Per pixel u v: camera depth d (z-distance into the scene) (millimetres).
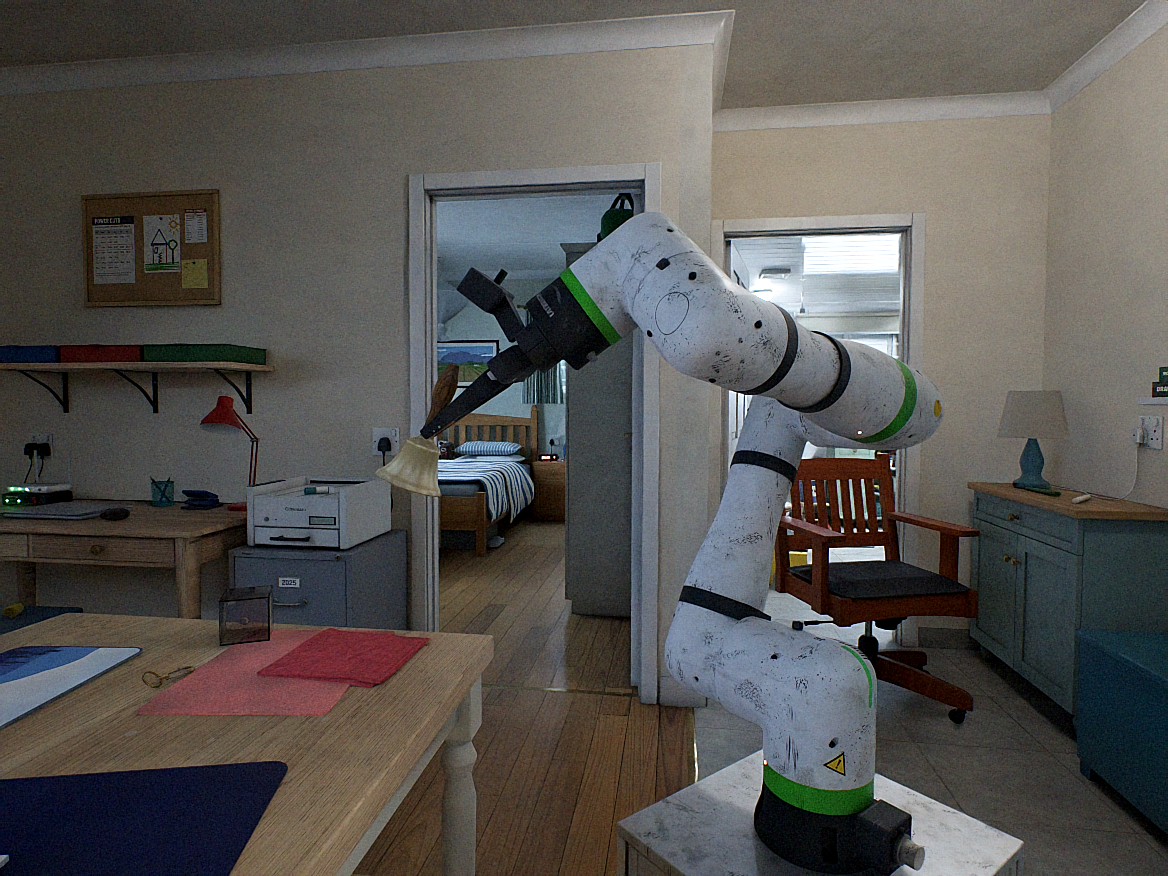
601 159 2519
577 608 3665
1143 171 2415
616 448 3599
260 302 2740
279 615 2267
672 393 2516
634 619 2697
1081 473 2767
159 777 709
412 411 2651
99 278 2820
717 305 619
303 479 2620
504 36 2513
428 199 2649
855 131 3138
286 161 2699
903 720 2438
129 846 598
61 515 2360
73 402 2882
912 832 847
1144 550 2217
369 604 2352
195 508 2598
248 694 911
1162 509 2242
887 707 2543
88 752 763
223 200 2745
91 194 2807
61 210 2854
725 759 2163
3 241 2900
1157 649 1916
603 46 2496
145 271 2788
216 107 2733
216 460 2796
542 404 6986
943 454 3139
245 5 2345
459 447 6561
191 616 2191
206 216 2739
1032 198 3042
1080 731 2079
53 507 2486
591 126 2520
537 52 2532
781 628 879
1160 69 2335
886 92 2975
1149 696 1779
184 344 2472
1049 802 1934
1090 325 2716
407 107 2619
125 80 2779
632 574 2691
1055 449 2958
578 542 3649
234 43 2591
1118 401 2540
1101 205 2653
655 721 2423
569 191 2587
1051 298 3001
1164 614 2216
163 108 2767
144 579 2867
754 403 1068
